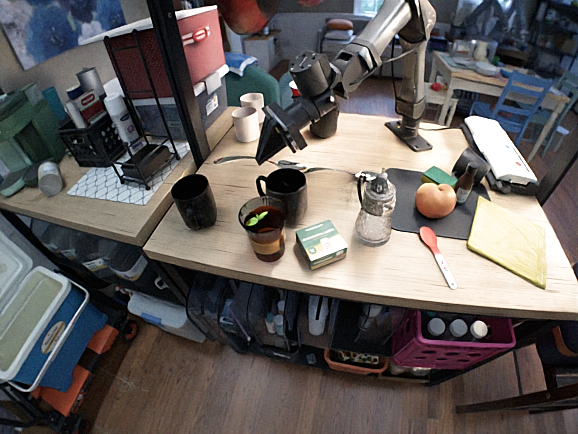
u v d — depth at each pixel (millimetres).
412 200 603
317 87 446
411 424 932
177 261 530
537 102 1633
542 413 856
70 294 866
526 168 594
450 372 841
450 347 549
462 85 1924
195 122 673
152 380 1082
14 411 722
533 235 512
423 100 688
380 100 3164
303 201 528
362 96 3253
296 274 483
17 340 790
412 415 958
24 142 715
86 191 683
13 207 670
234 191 650
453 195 509
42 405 922
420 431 907
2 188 678
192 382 1089
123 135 719
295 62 435
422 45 545
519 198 602
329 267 491
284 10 3989
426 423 926
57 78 1270
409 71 616
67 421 772
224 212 600
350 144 782
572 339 435
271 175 532
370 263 493
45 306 936
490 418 894
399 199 606
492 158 639
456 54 2226
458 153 747
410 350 620
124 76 660
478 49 2091
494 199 602
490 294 427
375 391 1047
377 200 436
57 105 898
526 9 2958
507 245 496
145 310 1131
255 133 798
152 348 1195
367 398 1029
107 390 1026
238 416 991
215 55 827
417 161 717
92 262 890
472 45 2330
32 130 706
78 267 1006
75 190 691
